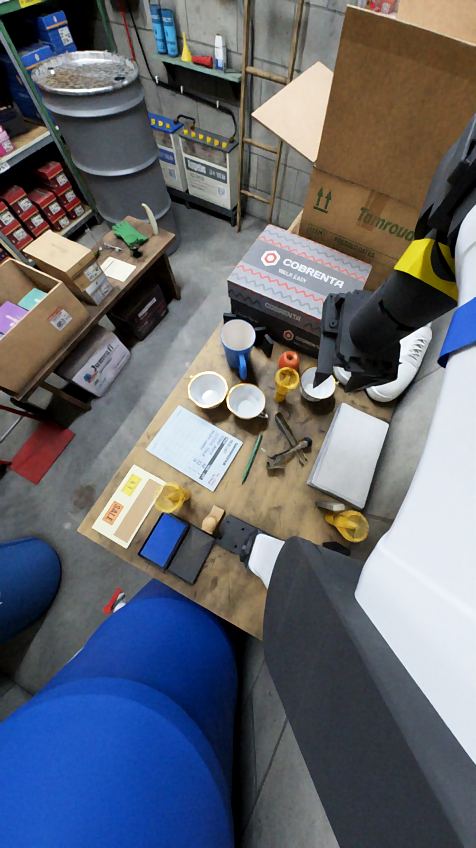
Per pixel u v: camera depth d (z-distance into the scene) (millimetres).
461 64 261
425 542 57
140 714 285
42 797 192
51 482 1250
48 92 978
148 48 1373
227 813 269
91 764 225
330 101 344
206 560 433
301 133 440
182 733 289
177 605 552
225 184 1723
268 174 1714
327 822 230
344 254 527
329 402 553
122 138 1149
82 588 1108
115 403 1415
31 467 1260
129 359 1515
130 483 464
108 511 446
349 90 325
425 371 512
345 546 456
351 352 220
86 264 979
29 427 1335
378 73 298
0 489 1221
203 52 1295
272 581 126
